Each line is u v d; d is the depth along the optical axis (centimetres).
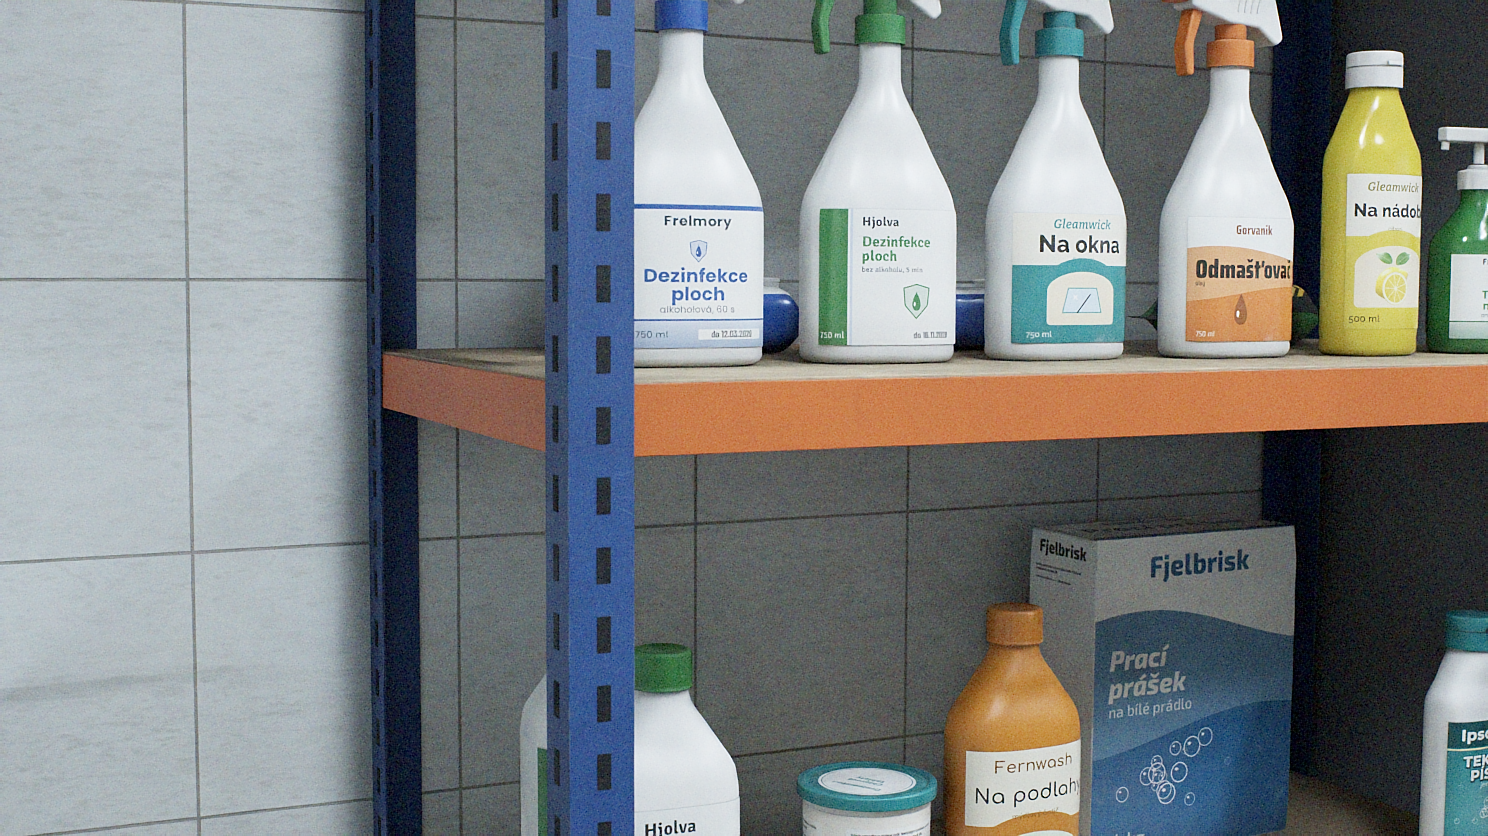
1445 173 162.1
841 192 116.0
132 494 130.7
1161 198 168.0
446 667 141.7
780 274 151.7
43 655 128.8
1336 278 133.3
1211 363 121.3
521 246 141.9
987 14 158.6
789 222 151.7
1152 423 113.6
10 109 125.3
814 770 127.3
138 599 131.3
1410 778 167.8
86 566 129.6
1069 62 123.5
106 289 128.9
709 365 112.2
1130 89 165.6
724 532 151.2
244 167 132.5
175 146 130.3
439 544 140.8
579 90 95.7
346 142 135.5
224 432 133.2
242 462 133.9
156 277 130.3
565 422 97.1
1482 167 140.1
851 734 157.8
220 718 134.5
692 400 100.0
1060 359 123.3
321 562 136.9
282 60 133.1
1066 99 123.5
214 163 131.5
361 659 138.8
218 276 132.2
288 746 136.8
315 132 134.5
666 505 148.8
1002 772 124.5
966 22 157.7
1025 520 164.0
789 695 154.9
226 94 131.5
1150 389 113.4
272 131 133.1
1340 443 175.0
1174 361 123.9
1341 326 133.2
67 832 130.3
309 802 137.8
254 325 133.6
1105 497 167.6
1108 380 111.9
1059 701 126.9
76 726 130.1
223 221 132.1
